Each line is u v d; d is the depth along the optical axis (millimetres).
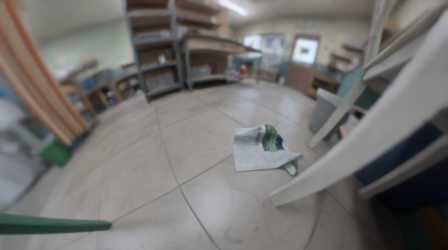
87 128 481
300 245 121
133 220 157
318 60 1322
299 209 196
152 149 370
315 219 159
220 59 1439
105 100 1355
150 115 647
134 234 129
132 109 888
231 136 434
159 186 254
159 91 935
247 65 3213
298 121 593
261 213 207
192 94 992
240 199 241
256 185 270
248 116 578
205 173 301
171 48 850
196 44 678
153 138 426
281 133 464
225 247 148
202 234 170
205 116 572
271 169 309
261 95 1018
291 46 1644
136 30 396
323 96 325
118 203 176
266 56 2293
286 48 1793
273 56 2187
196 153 360
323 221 146
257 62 2845
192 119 548
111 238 93
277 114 638
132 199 202
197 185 270
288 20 1107
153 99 1067
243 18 1657
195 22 677
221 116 570
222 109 644
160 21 438
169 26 591
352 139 51
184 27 704
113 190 201
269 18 1374
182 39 607
